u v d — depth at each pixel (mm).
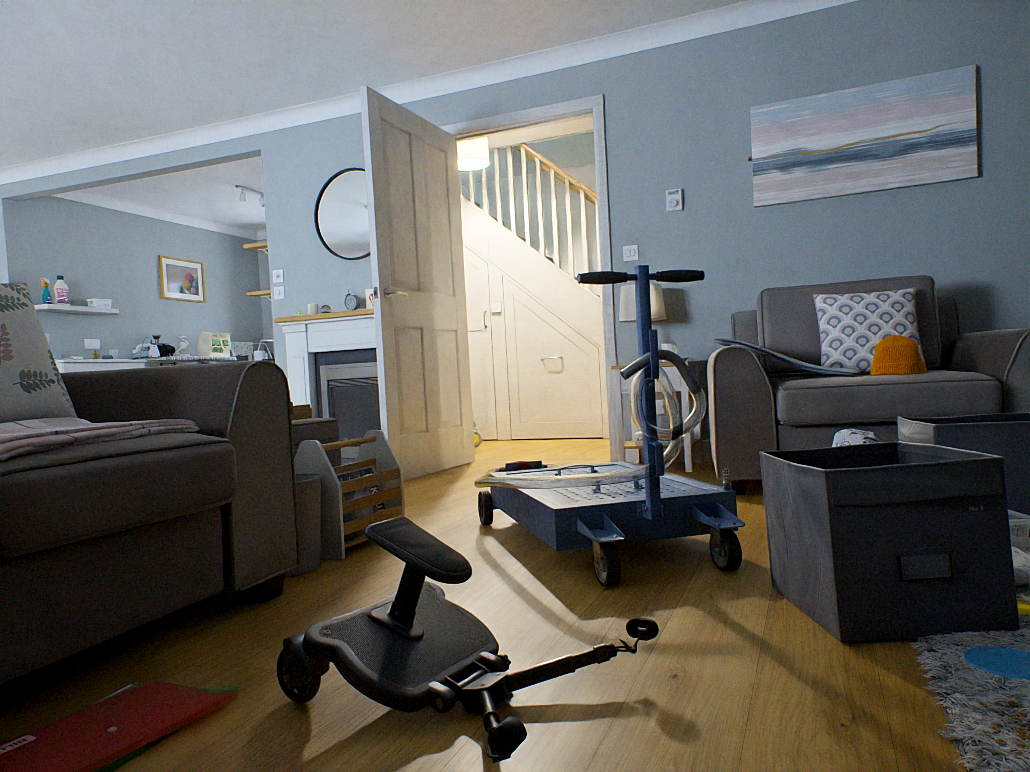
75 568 1389
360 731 1158
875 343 3232
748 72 3961
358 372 4807
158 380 1883
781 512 1657
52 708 1327
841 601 1401
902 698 1179
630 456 4260
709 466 3909
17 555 1251
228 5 3637
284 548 1896
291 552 1925
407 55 4265
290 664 1252
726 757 1026
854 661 1326
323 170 4988
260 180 6650
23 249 6284
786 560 1654
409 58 4305
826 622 1461
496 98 4502
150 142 5482
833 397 2837
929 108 3630
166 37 3935
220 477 1626
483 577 1989
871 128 3724
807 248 3883
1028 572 1641
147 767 1095
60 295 6435
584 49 4254
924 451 1657
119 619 1472
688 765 1010
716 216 4047
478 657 1293
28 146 5527
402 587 1298
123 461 1414
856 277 3803
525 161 5959
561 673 1250
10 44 3963
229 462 1654
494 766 1033
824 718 1124
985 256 3596
